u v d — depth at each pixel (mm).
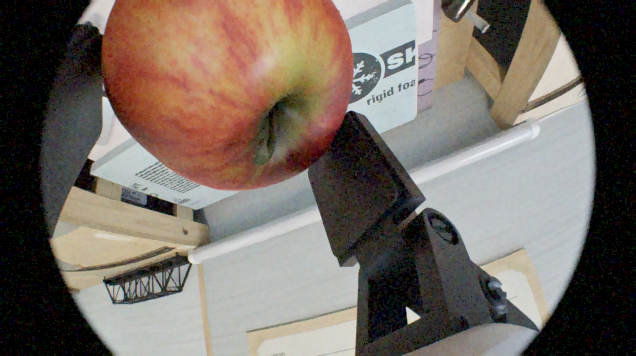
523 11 773
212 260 815
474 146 604
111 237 547
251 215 831
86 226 469
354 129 73
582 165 540
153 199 899
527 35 412
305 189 800
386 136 775
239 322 701
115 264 724
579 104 593
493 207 595
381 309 56
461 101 733
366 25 398
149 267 789
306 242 730
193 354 701
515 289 503
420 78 614
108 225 523
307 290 675
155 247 686
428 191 668
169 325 769
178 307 785
